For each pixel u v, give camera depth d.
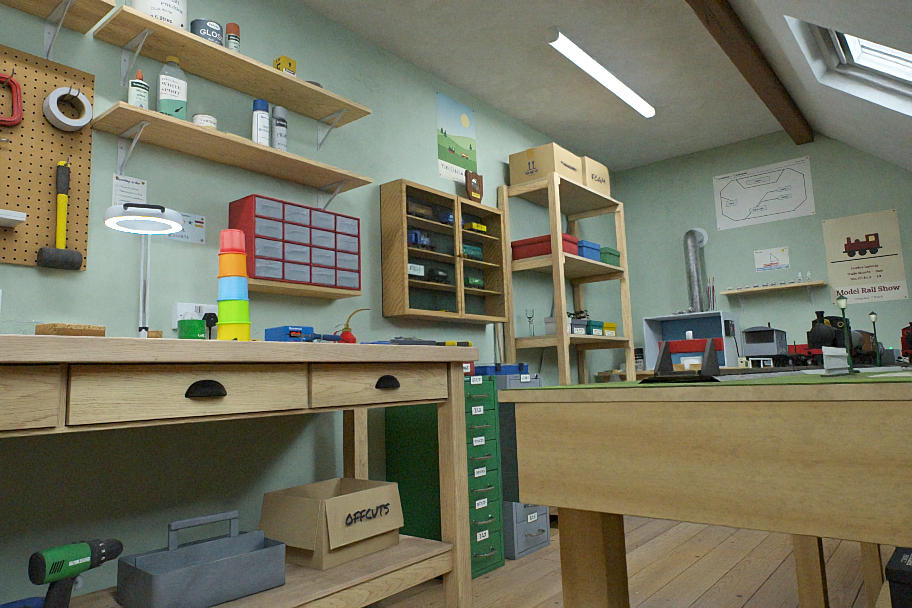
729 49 2.904
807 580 1.192
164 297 2.051
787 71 3.167
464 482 2.132
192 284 2.131
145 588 1.494
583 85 3.496
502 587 2.359
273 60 2.400
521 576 2.481
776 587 2.253
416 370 2.025
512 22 2.849
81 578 1.344
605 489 0.500
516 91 3.540
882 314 3.819
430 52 3.084
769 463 0.427
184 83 2.035
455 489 2.093
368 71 2.929
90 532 1.803
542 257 3.467
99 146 1.945
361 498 1.974
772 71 3.266
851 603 2.077
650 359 4.282
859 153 3.965
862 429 0.395
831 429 0.406
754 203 4.338
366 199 2.823
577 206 4.080
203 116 2.071
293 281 2.266
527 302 3.786
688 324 4.372
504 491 0.561
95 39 1.972
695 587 2.283
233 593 1.599
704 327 4.301
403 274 2.755
